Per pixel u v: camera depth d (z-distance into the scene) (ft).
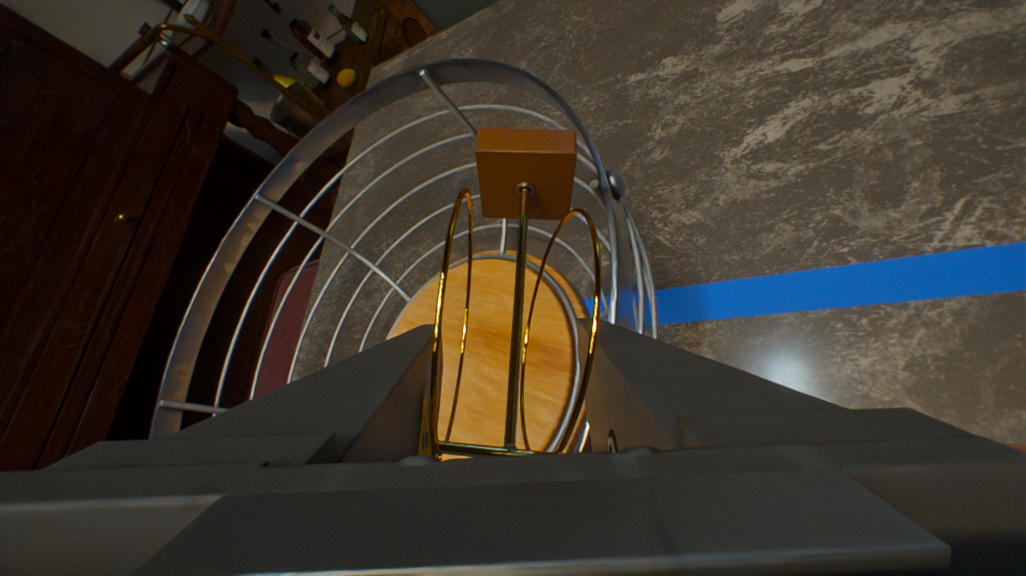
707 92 1.020
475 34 1.597
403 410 0.256
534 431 0.881
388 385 0.242
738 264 0.853
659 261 0.937
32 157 3.298
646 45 1.164
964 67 0.773
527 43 1.424
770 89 0.944
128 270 3.018
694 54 1.076
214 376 4.167
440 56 1.666
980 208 0.695
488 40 1.542
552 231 1.110
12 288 3.123
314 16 7.082
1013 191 0.682
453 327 1.084
